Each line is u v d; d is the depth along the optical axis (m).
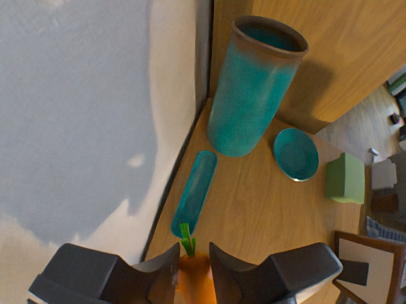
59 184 0.053
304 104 0.228
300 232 0.218
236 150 0.231
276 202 0.237
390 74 0.080
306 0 0.079
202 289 0.095
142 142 0.127
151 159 0.158
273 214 0.231
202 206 0.229
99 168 0.082
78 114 0.055
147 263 0.064
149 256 0.215
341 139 1.128
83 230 0.075
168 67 0.120
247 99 0.130
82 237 0.075
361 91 0.135
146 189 0.170
